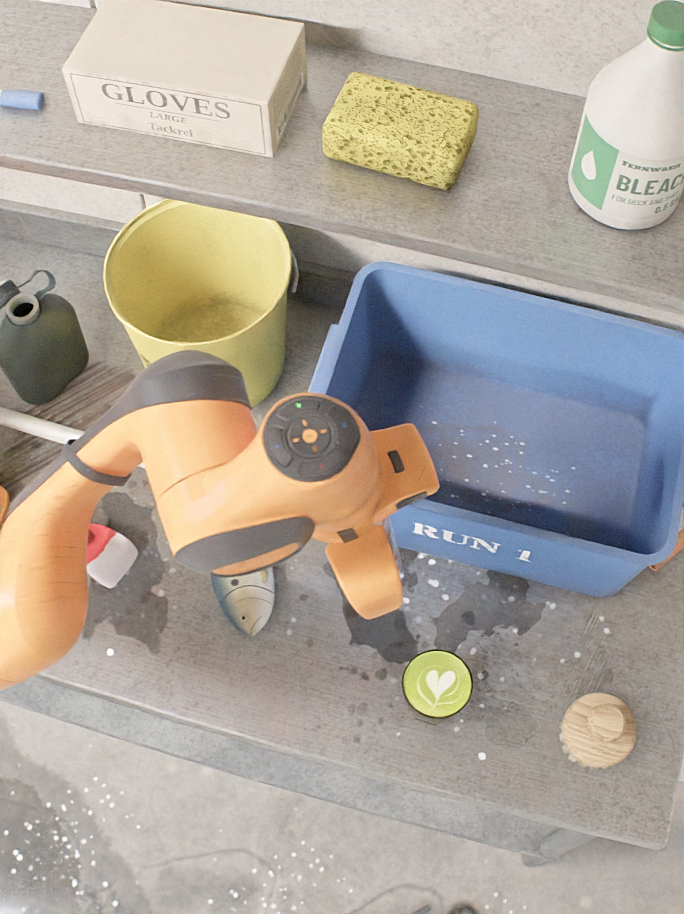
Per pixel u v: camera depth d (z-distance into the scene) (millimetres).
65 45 1149
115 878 2060
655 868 2050
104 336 1573
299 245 1501
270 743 1314
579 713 1283
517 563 1344
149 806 2124
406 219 1030
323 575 1408
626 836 1255
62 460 893
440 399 1512
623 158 931
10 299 1434
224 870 2067
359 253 1479
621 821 1262
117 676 1352
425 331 1466
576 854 2068
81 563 932
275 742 1313
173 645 1369
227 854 2081
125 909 2033
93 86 1036
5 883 2054
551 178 1052
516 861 2066
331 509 817
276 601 1393
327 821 2108
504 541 1280
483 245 1016
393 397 1514
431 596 1393
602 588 1343
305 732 1318
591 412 1500
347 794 1881
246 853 2082
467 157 1064
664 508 1261
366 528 920
